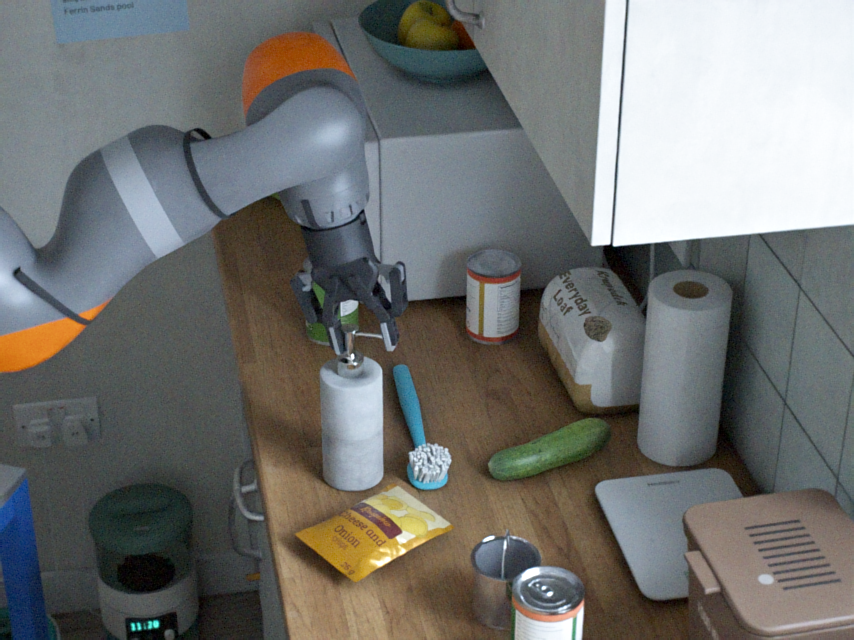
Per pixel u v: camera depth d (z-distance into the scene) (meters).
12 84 2.735
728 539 1.719
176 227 1.845
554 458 2.095
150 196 1.821
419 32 2.435
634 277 2.514
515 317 2.370
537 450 2.090
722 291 2.050
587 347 2.165
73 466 3.119
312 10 2.766
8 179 2.815
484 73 2.510
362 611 1.893
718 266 2.150
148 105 2.796
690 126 1.505
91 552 3.222
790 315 1.929
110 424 3.089
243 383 2.291
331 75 1.835
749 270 2.043
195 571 3.097
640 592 1.920
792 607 1.629
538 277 2.469
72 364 3.012
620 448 2.159
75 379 3.029
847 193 1.570
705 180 1.535
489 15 1.873
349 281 1.950
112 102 2.782
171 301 2.986
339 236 1.912
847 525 1.738
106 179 1.824
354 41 2.619
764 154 1.533
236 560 3.276
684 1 1.444
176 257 2.944
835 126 1.532
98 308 1.882
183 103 2.805
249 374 2.309
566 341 2.219
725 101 1.499
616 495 2.045
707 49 1.470
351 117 1.818
